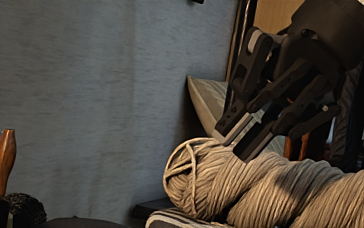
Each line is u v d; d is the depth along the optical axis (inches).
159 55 78.14
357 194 37.63
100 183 70.49
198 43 87.90
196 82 86.06
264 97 32.62
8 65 54.02
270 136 33.60
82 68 63.82
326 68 33.41
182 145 40.85
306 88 33.18
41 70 58.06
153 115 79.27
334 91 62.07
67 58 61.30
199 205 39.33
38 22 56.62
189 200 39.35
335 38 31.90
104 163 70.57
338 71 33.83
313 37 32.42
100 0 64.77
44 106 59.30
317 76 33.07
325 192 38.21
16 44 54.50
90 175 68.37
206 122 86.03
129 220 78.04
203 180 39.16
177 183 40.27
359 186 37.81
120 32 69.18
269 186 38.54
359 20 31.90
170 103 83.04
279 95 32.63
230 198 39.30
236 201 39.69
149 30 74.89
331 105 34.43
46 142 60.46
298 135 34.15
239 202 39.35
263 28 97.73
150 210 76.95
